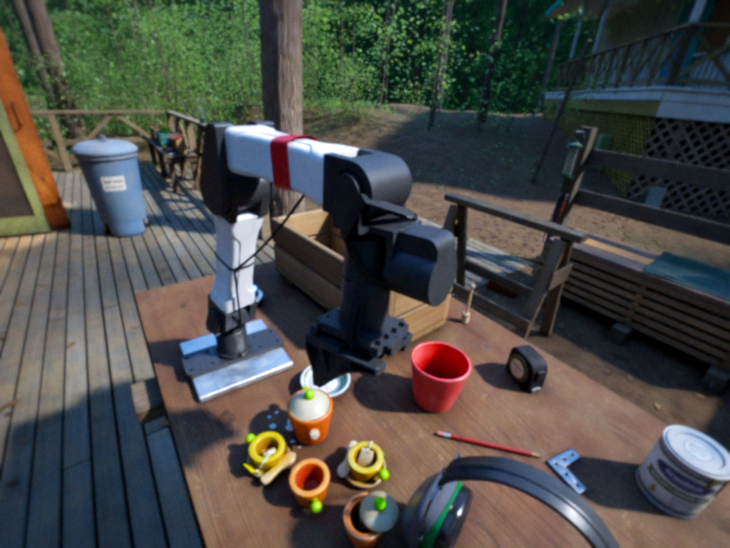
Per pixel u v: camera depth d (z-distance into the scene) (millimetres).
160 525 1141
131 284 2572
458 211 2189
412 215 356
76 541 1080
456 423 629
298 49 2682
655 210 2496
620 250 2347
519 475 322
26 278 2475
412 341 832
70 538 1086
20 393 1576
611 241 2495
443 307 838
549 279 1785
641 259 2227
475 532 469
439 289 337
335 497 501
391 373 733
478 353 805
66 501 1183
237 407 633
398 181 343
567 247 1799
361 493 462
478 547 452
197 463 533
